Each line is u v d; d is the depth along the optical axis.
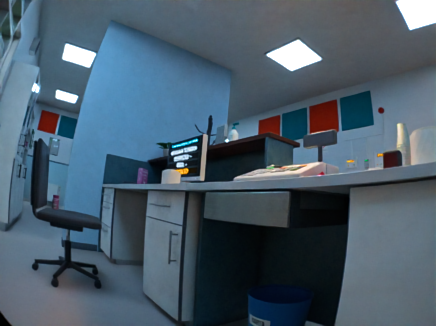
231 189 0.876
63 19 2.544
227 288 1.150
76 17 2.556
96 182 2.409
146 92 2.950
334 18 2.502
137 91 2.872
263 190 0.806
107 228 2.103
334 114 4.118
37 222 2.785
